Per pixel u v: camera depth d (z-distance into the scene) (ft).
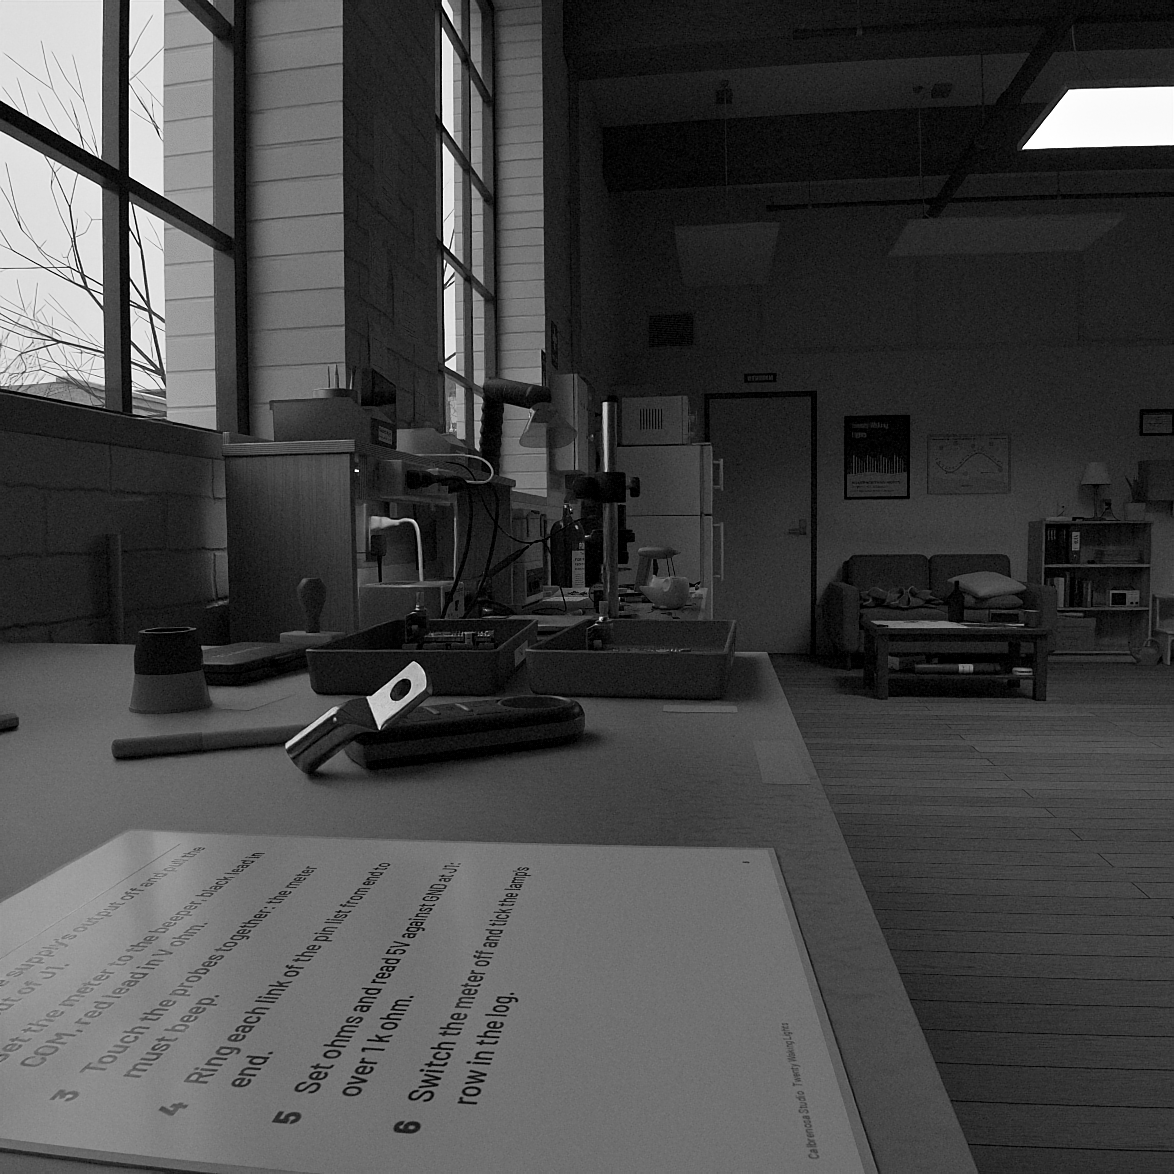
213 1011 0.570
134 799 1.046
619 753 1.262
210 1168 0.422
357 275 5.876
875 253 22.044
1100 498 21.605
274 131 5.673
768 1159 0.429
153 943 0.666
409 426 6.911
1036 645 16.325
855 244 22.102
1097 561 21.312
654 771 1.165
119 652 2.393
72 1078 0.492
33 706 1.625
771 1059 0.515
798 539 22.802
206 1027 0.550
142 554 3.651
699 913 0.721
